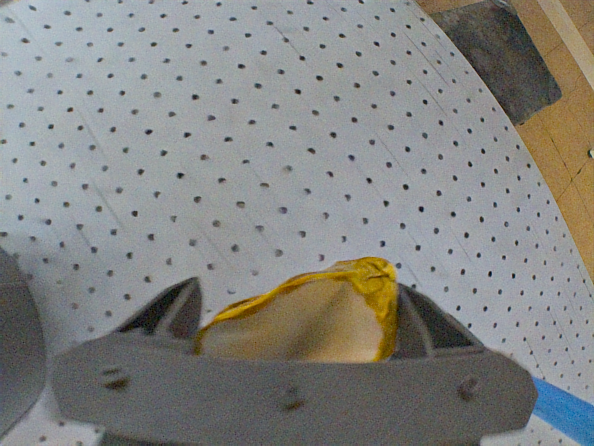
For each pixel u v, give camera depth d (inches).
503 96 33.13
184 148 10.97
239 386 2.50
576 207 50.84
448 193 12.26
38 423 9.74
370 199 11.80
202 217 10.99
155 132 10.84
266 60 11.46
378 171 11.88
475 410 2.28
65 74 10.35
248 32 11.40
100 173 10.52
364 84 11.94
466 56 32.60
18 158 10.01
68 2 10.40
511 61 33.70
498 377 2.49
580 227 50.87
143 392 2.37
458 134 12.44
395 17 12.29
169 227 10.83
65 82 10.35
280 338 5.60
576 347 13.23
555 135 50.62
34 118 10.13
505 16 34.05
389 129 12.44
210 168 11.08
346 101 11.81
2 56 10.06
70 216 10.30
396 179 11.97
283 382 2.55
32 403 9.19
